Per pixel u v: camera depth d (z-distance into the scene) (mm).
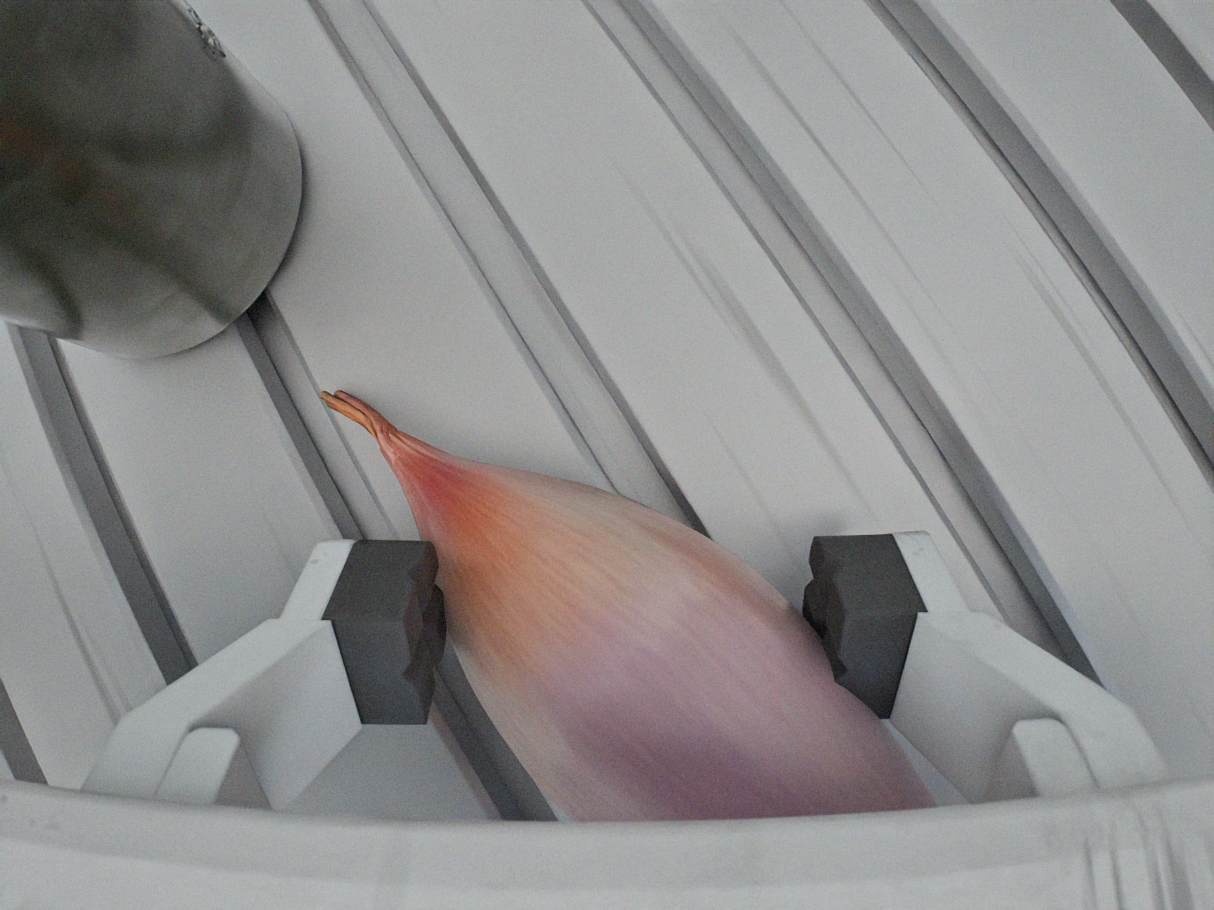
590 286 136
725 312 133
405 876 51
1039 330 128
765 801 82
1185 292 126
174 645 145
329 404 133
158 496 139
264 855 53
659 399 133
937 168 133
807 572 127
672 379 133
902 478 127
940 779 120
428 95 145
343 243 142
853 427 129
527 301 149
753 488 129
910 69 136
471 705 141
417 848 54
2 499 143
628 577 94
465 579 103
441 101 144
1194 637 119
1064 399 126
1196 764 116
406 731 129
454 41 145
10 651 138
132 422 142
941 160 133
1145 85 131
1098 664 120
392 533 135
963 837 53
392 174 143
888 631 87
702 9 141
